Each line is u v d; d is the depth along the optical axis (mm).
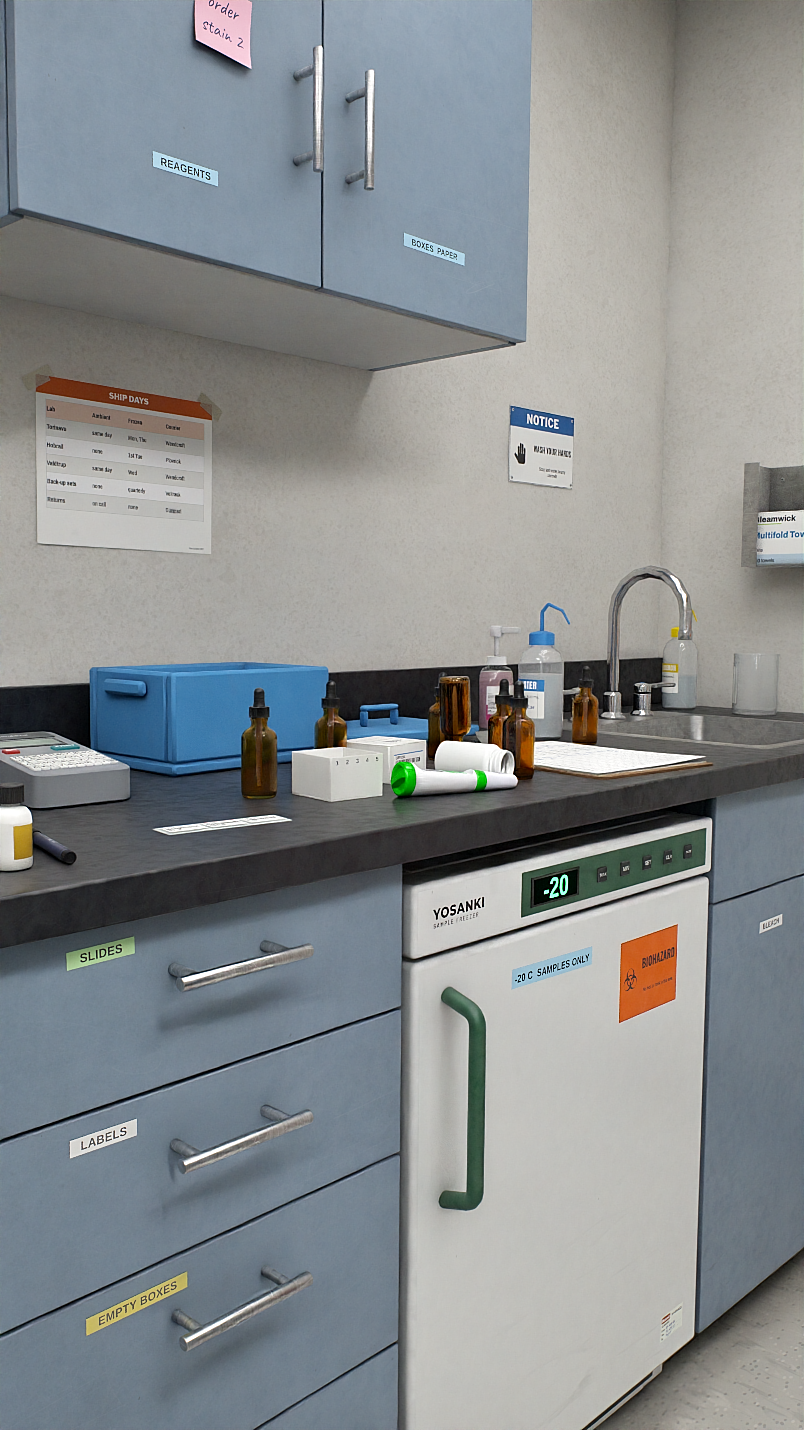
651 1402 1688
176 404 1692
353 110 1472
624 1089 1486
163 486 1686
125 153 1250
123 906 916
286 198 1407
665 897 1523
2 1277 892
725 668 2526
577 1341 1449
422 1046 1208
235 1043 1038
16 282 1436
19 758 1247
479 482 2172
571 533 2381
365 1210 1170
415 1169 1215
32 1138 902
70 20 1195
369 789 1297
